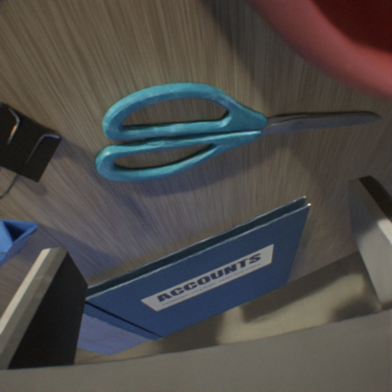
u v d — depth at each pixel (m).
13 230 0.205
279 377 0.053
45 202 0.198
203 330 2.583
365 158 0.311
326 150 0.270
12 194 0.182
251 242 0.347
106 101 0.156
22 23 0.113
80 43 0.128
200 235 0.315
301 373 0.052
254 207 0.307
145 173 0.203
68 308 0.121
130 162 0.197
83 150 0.176
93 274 0.302
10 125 0.138
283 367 0.054
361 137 0.274
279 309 2.585
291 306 2.584
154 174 0.206
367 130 0.268
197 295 0.438
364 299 2.537
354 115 0.235
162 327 0.522
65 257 0.127
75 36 0.125
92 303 0.330
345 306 2.535
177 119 0.183
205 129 0.189
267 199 0.304
